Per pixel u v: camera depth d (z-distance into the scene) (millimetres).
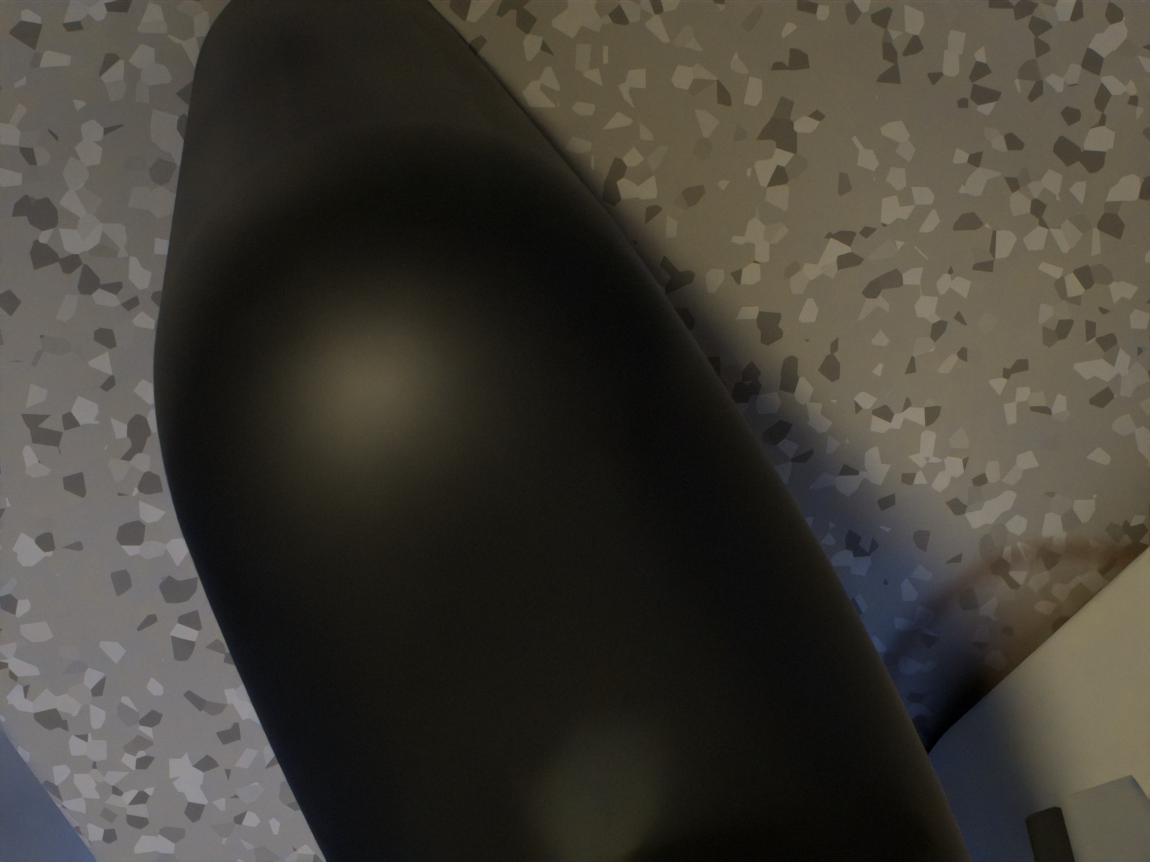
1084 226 196
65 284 185
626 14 179
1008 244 196
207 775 215
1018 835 197
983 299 198
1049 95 188
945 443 206
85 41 174
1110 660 203
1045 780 199
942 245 195
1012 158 191
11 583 200
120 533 199
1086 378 204
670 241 191
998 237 195
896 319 198
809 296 196
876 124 188
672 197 189
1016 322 200
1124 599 208
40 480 195
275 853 221
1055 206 194
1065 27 185
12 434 192
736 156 188
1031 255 197
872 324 198
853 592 214
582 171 187
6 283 184
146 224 184
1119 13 184
